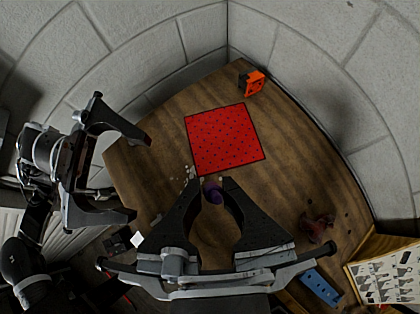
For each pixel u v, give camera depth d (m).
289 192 0.358
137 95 0.467
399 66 0.075
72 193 0.117
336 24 0.151
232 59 0.572
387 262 0.129
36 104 0.193
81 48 0.206
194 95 0.450
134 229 1.186
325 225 0.290
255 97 0.434
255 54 0.442
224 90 0.448
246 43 0.434
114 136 0.543
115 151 0.424
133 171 0.403
